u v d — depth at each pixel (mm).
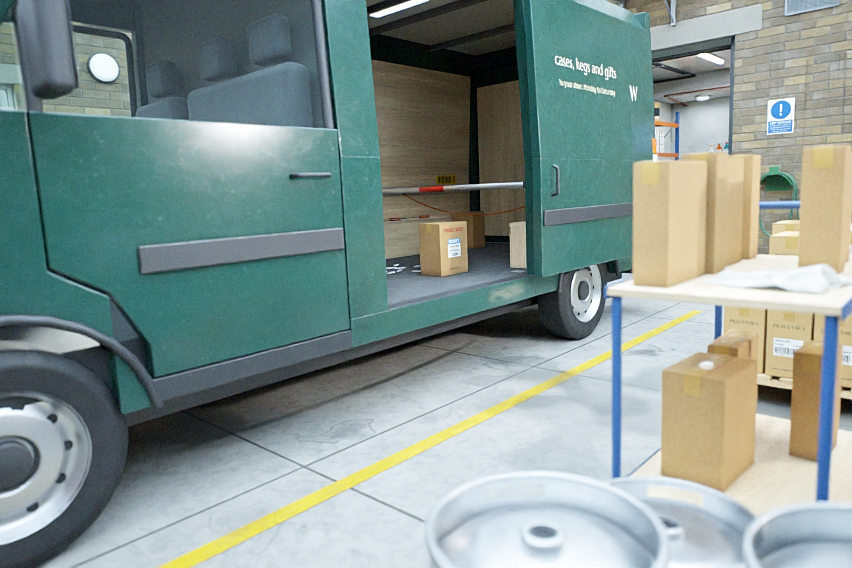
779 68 5354
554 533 1001
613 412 1706
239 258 2210
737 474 1803
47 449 1844
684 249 1667
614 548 983
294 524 2028
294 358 2435
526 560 955
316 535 1956
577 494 1160
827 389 1343
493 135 6003
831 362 1331
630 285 1678
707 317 4829
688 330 4434
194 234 2093
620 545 997
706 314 4939
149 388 1995
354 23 2590
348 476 2351
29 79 1621
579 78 3752
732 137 5685
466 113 6017
